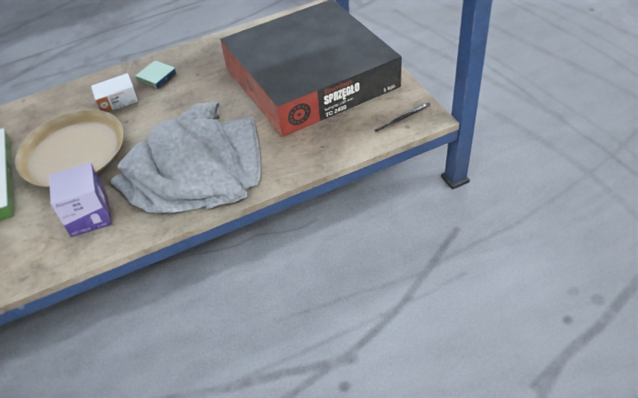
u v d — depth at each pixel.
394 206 1.388
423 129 1.264
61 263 1.078
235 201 1.139
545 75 1.689
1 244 1.117
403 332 1.167
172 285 1.274
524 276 1.236
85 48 1.935
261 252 1.321
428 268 1.265
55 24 2.061
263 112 1.323
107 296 1.263
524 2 1.963
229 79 1.426
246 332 1.187
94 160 1.253
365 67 1.283
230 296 1.247
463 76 1.187
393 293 1.229
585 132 1.519
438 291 1.225
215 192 1.124
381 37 1.862
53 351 1.178
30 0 2.205
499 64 1.734
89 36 1.985
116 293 1.268
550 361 1.103
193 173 1.149
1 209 1.141
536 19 1.889
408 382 1.096
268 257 1.310
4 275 1.066
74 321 1.225
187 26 1.980
